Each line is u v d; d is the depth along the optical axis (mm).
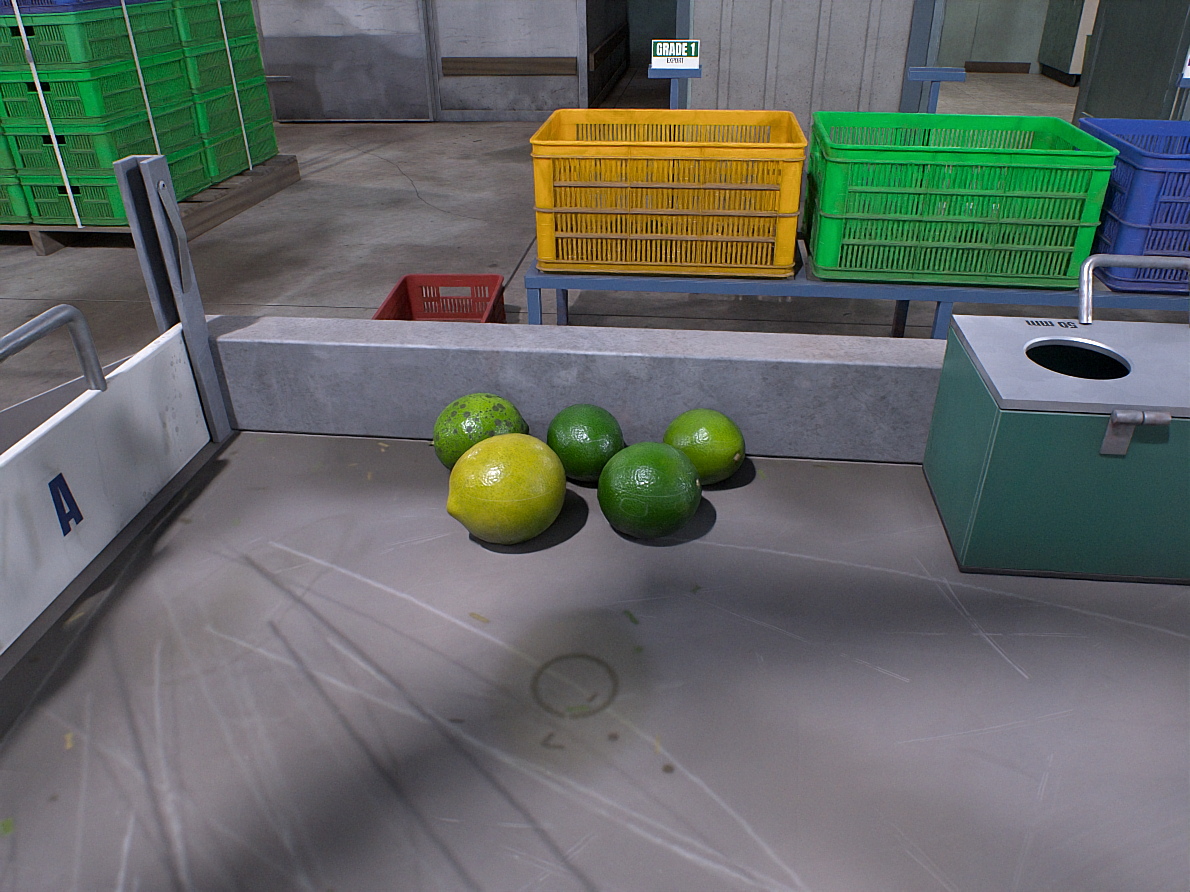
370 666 399
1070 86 6538
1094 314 2596
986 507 427
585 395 544
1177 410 390
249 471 546
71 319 441
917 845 315
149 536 487
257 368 563
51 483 432
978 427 430
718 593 440
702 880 305
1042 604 428
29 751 356
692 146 1874
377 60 5249
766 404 532
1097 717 365
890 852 313
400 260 3107
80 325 448
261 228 3491
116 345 2495
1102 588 437
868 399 522
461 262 3076
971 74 7094
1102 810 325
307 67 5317
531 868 310
